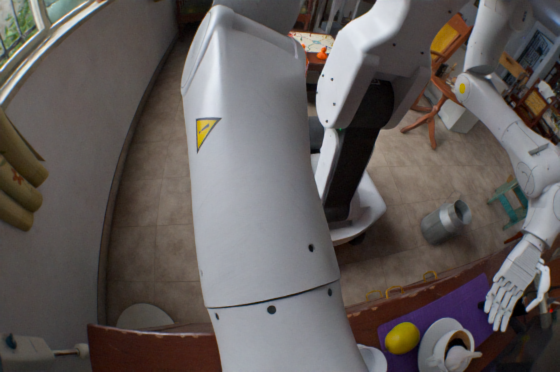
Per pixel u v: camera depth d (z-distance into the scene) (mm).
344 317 99
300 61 168
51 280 459
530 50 2702
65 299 510
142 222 1047
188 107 142
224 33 123
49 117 495
